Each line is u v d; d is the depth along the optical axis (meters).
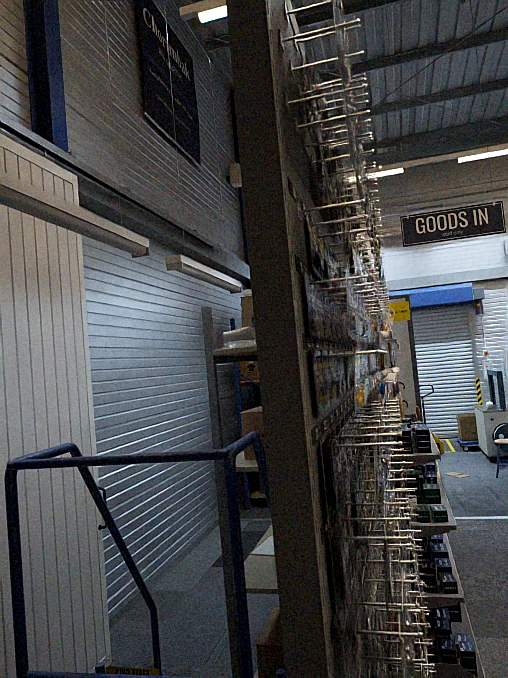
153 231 4.729
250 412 1.964
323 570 0.787
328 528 0.862
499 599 3.637
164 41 5.737
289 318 0.774
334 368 1.107
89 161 4.063
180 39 6.178
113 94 4.556
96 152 4.172
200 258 6.034
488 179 10.386
